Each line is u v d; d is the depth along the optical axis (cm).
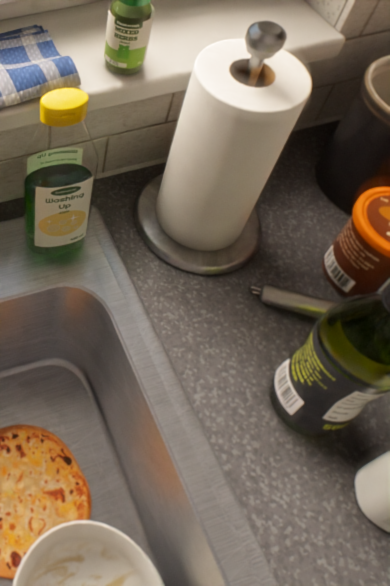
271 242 67.1
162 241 66.3
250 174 55.1
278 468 51.5
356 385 43.4
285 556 47.2
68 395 72.4
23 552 61.0
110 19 58.3
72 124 52.1
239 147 52.4
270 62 53.1
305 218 69.2
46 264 65.8
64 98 51.4
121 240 67.9
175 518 53.7
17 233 68.8
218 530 48.3
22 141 65.7
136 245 67.4
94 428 69.8
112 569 59.2
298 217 69.3
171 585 57.6
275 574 46.4
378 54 72.2
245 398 55.6
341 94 76.3
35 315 67.2
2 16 69.2
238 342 59.3
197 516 49.2
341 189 68.3
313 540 47.8
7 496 64.5
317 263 65.1
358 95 64.1
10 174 69.4
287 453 52.3
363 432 53.2
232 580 46.1
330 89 74.8
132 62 60.4
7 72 60.1
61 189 57.1
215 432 53.6
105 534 58.3
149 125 69.9
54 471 66.1
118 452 66.8
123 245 67.5
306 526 48.5
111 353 63.3
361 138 63.4
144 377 57.0
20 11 69.4
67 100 51.2
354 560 46.9
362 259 57.7
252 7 69.9
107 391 66.9
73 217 61.2
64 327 70.1
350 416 48.3
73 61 59.9
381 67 64.9
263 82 54.1
